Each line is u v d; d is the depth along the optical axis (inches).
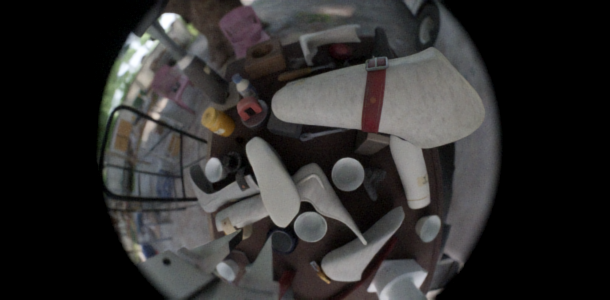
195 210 53.71
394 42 55.81
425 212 10.49
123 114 69.74
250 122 15.90
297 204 10.42
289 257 12.50
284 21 78.77
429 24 33.66
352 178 13.46
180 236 51.88
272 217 10.48
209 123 13.94
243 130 17.67
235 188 12.58
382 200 12.28
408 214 11.08
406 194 10.81
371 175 11.51
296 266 12.04
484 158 11.70
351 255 8.98
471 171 15.76
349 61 15.64
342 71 7.52
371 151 11.78
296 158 15.28
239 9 39.97
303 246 12.63
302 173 12.57
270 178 11.56
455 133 3.43
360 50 17.56
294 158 15.31
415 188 9.71
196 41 116.69
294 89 9.98
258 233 13.89
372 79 5.93
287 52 20.12
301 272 11.71
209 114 14.25
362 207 12.58
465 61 15.47
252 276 2.45
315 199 11.13
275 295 1.97
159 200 16.91
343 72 7.40
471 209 12.27
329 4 78.52
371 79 5.97
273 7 93.94
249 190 12.49
